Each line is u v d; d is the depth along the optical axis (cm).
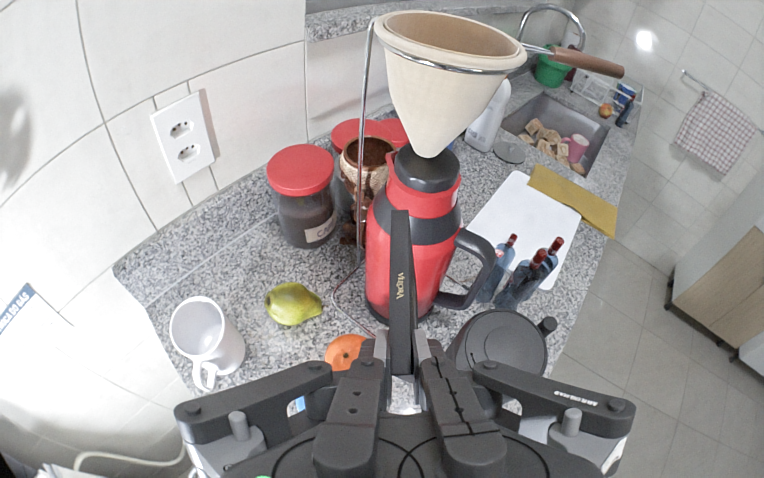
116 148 24.3
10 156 8.7
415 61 19.0
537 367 29.2
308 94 50.0
